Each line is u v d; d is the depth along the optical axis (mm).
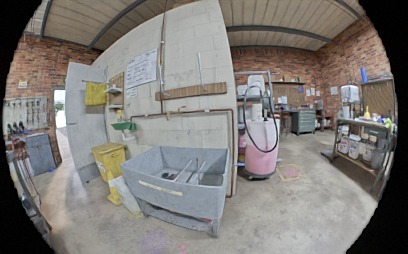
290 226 429
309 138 2322
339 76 1625
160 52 1125
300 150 1802
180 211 561
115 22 1473
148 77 1235
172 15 1083
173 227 669
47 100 918
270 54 3353
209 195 479
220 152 1018
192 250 433
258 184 1186
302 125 2706
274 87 3463
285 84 3307
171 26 1102
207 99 1073
